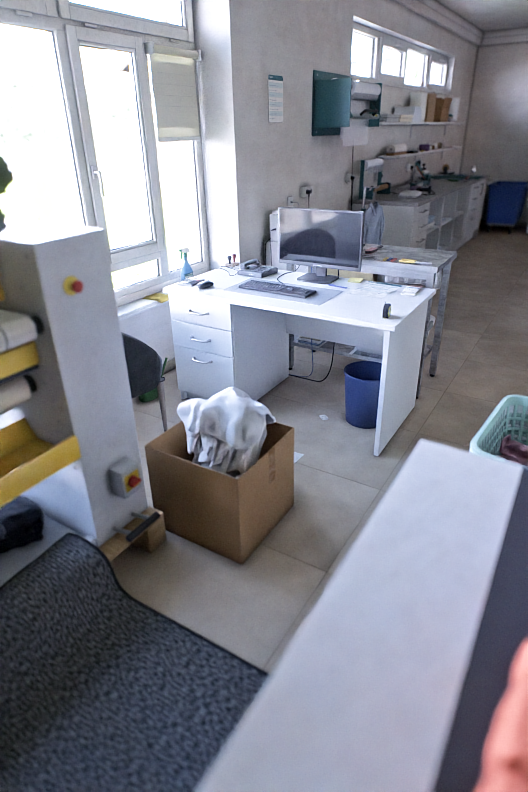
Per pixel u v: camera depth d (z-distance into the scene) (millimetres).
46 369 1668
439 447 1441
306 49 3958
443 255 3136
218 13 3180
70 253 1563
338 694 818
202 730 1493
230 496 1934
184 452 2339
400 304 2646
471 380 3522
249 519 2028
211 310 2902
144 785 1370
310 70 4074
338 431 2964
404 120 5320
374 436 2908
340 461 2696
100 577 1856
